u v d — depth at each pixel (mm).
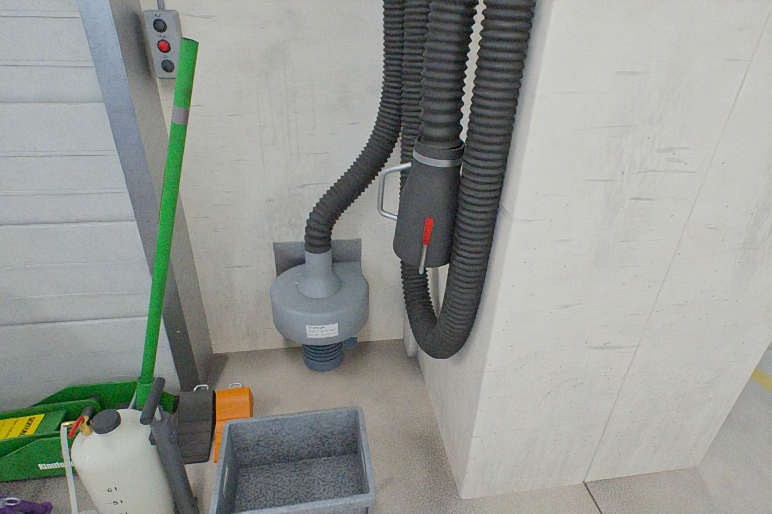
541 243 952
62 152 1247
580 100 810
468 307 1077
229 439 1314
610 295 1056
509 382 1151
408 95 1262
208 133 1448
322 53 1384
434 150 922
